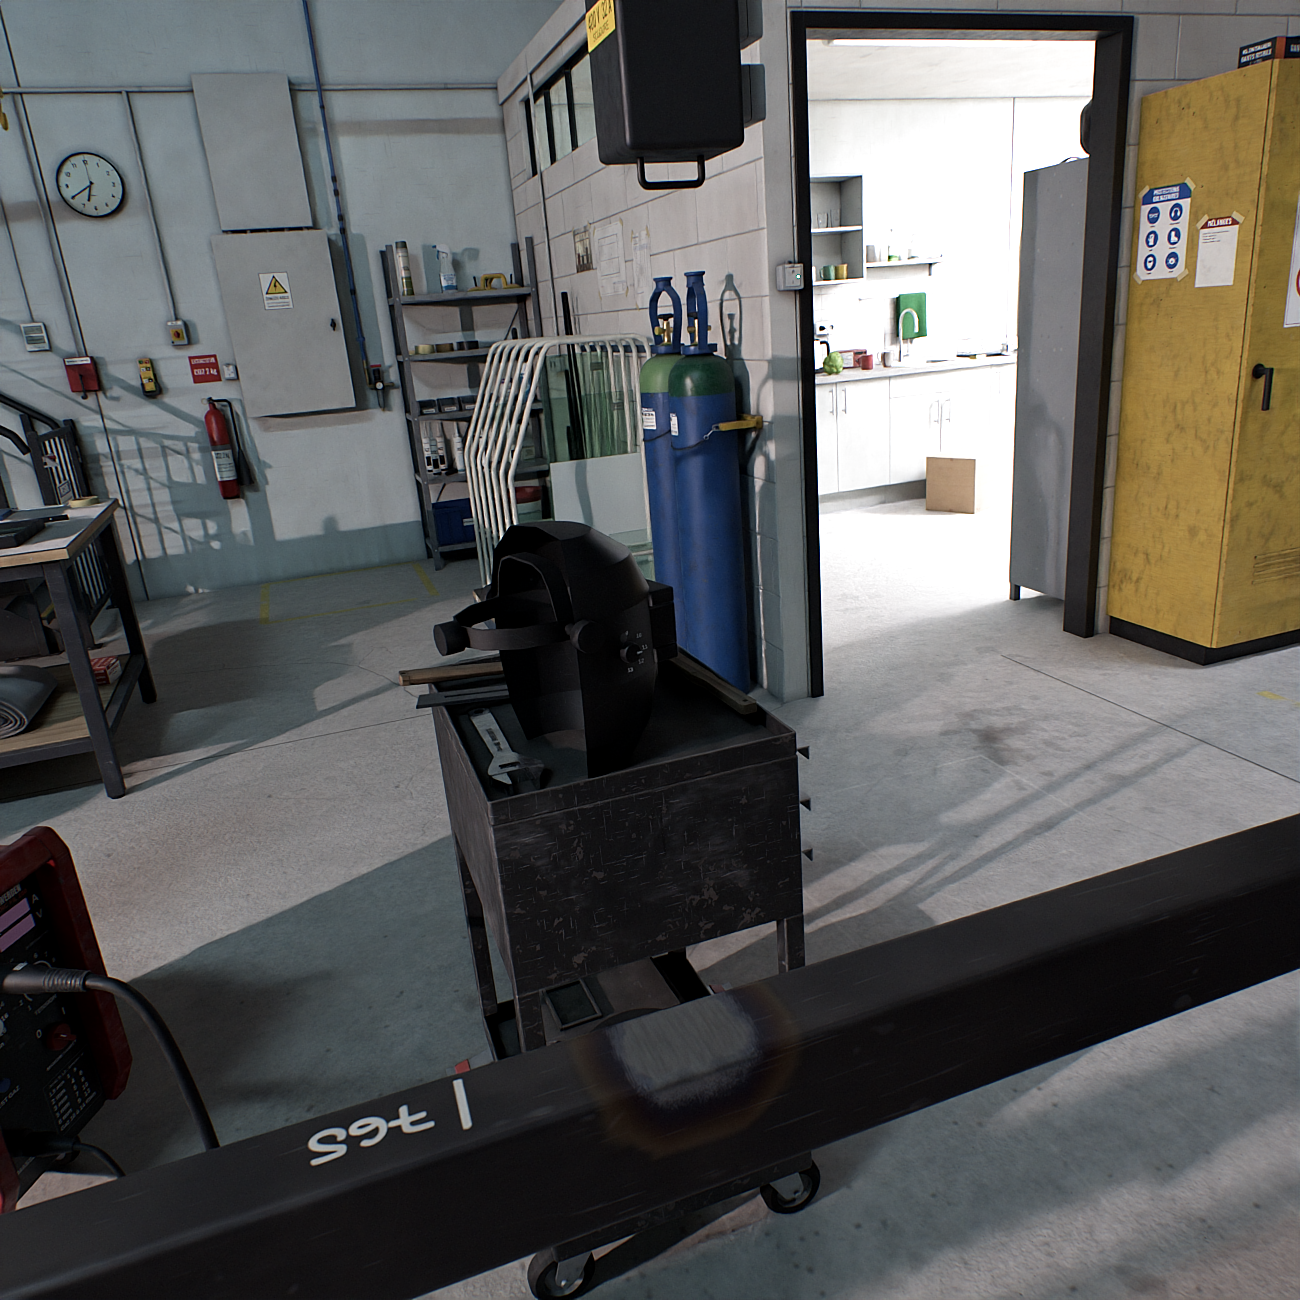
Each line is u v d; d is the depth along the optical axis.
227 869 2.791
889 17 3.055
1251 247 3.162
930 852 2.583
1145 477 3.724
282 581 6.136
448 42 5.666
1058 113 7.095
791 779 1.304
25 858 1.568
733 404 3.393
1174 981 0.678
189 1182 0.508
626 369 4.607
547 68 4.904
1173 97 3.326
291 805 3.146
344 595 5.676
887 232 6.899
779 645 3.577
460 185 5.892
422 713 3.817
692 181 1.548
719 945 2.278
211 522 5.934
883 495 6.871
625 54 1.399
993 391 6.867
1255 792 2.744
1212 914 0.672
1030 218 4.043
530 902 1.221
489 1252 0.540
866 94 6.415
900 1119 1.756
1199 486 3.507
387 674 4.290
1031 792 2.845
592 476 4.254
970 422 6.873
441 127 5.773
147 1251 0.473
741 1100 0.573
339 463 6.089
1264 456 3.395
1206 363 3.391
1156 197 3.457
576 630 1.151
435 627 1.197
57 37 5.062
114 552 3.969
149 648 4.963
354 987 2.237
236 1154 0.524
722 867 1.305
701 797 1.264
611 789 1.216
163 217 5.430
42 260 5.298
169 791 3.320
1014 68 6.009
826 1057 0.586
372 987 2.232
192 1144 1.832
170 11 5.191
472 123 5.823
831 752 3.201
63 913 1.649
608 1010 1.776
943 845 2.611
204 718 3.954
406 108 5.685
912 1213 1.575
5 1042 1.562
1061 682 3.604
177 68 5.268
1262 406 3.274
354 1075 1.970
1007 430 6.995
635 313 4.359
